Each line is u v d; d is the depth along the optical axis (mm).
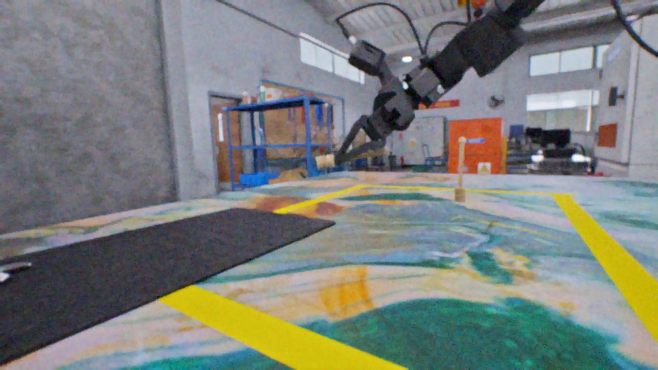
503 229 347
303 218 420
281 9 7410
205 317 185
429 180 810
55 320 183
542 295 198
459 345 153
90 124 526
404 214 435
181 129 649
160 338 166
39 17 465
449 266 249
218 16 5870
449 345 153
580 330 161
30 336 167
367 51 416
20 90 450
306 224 387
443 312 182
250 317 183
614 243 289
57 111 488
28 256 300
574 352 145
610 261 248
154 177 624
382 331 166
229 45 6120
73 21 501
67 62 496
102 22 536
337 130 9973
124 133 573
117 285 228
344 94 10286
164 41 617
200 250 301
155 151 624
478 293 204
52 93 482
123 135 571
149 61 607
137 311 195
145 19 597
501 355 144
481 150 4229
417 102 429
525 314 178
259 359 147
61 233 394
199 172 5645
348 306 193
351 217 428
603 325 165
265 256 286
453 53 406
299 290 216
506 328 165
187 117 660
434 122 11702
